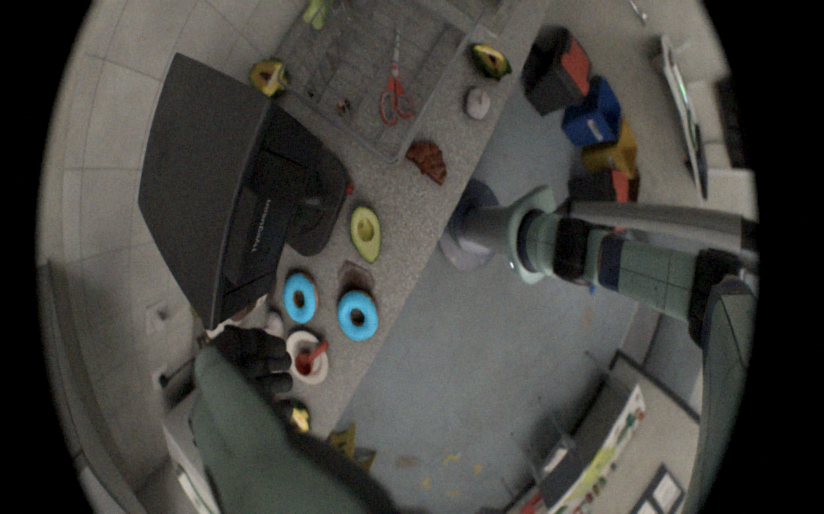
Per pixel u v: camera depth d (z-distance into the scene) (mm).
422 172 448
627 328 1436
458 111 434
